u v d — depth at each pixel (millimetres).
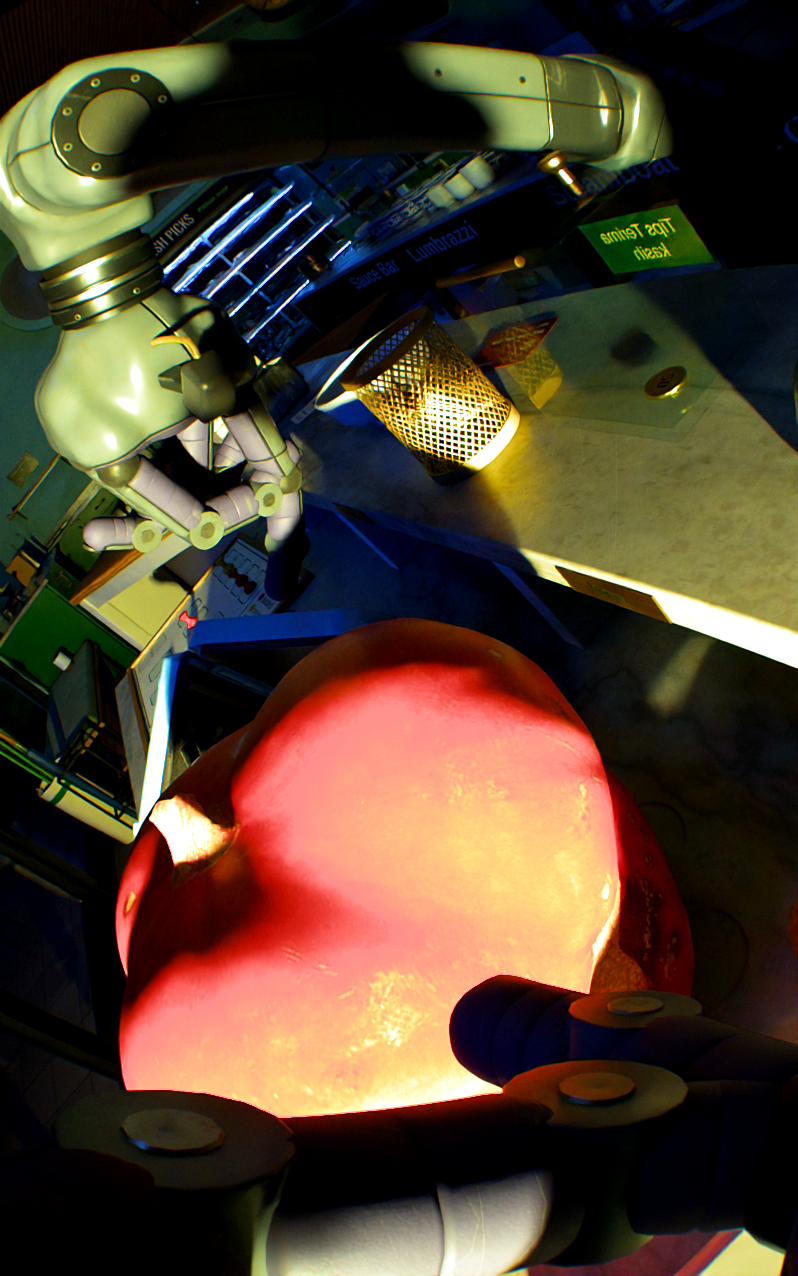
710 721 378
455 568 675
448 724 221
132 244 281
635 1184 51
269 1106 169
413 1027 175
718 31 342
